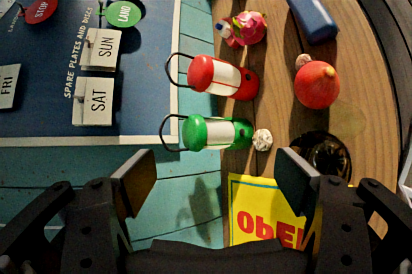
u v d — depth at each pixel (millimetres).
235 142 334
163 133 358
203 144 287
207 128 292
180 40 413
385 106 144
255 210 349
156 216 348
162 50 363
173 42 377
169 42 375
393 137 136
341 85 200
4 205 132
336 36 191
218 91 306
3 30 103
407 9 279
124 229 54
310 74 180
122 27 280
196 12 451
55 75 218
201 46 455
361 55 163
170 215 369
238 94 326
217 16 459
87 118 236
